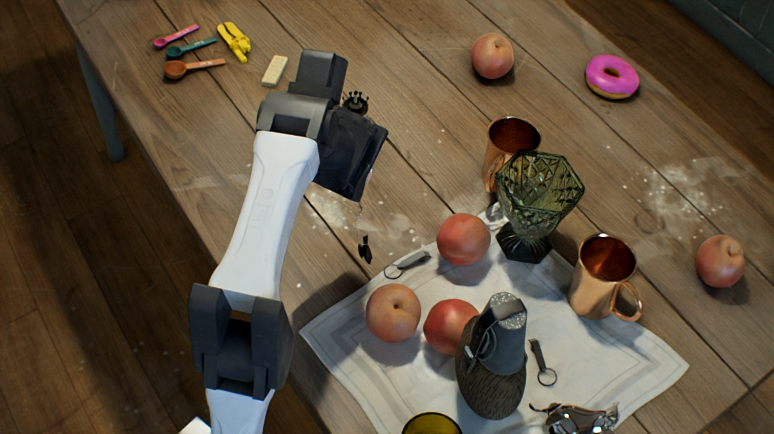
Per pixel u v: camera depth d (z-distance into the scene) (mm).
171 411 1973
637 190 1401
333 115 910
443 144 1443
